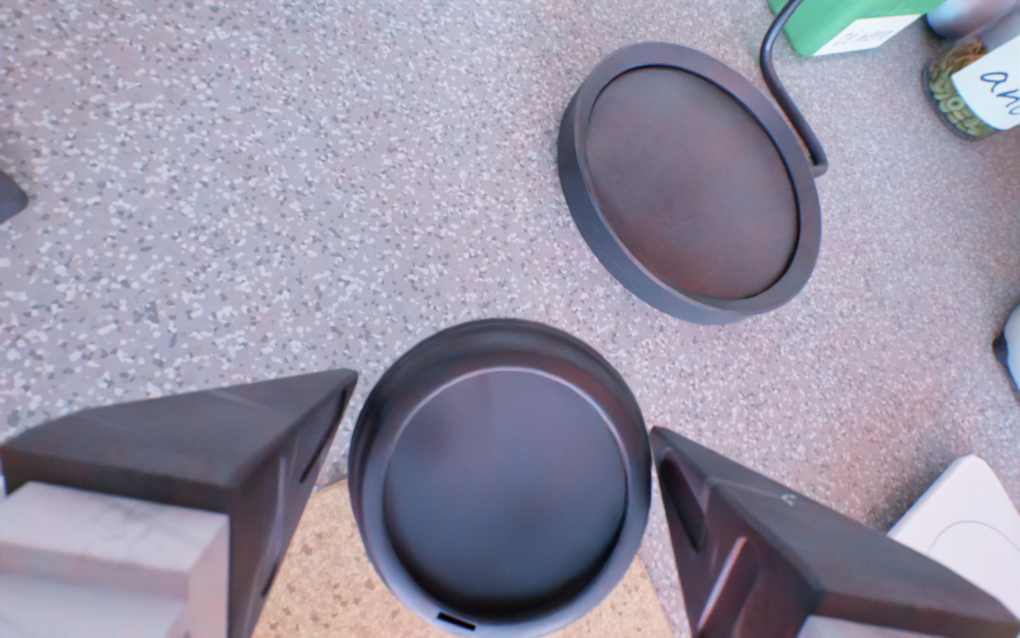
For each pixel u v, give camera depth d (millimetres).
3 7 214
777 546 70
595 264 285
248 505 64
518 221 275
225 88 238
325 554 198
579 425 102
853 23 382
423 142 268
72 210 203
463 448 100
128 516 56
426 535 99
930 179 430
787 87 395
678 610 245
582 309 273
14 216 195
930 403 351
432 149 268
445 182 266
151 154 219
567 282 275
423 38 286
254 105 241
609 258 276
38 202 199
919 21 503
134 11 233
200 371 203
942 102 455
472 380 100
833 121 404
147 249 208
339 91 259
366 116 260
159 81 229
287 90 249
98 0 229
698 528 92
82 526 54
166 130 224
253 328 214
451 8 299
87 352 192
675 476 105
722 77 340
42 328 189
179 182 220
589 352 108
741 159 328
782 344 318
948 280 399
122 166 214
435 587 99
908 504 318
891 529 288
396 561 96
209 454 63
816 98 405
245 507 63
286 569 193
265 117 241
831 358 330
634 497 100
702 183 309
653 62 324
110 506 57
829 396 320
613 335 276
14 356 184
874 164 407
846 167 393
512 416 101
